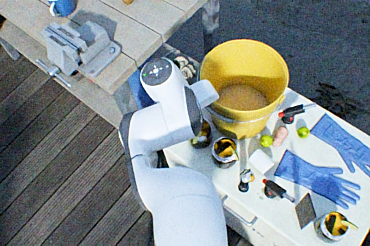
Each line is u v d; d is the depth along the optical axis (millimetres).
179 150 1197
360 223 1021
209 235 444
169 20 1058
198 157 1178
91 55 976
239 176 1133
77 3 1140
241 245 1527
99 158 1797
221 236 458
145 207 570
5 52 2234
